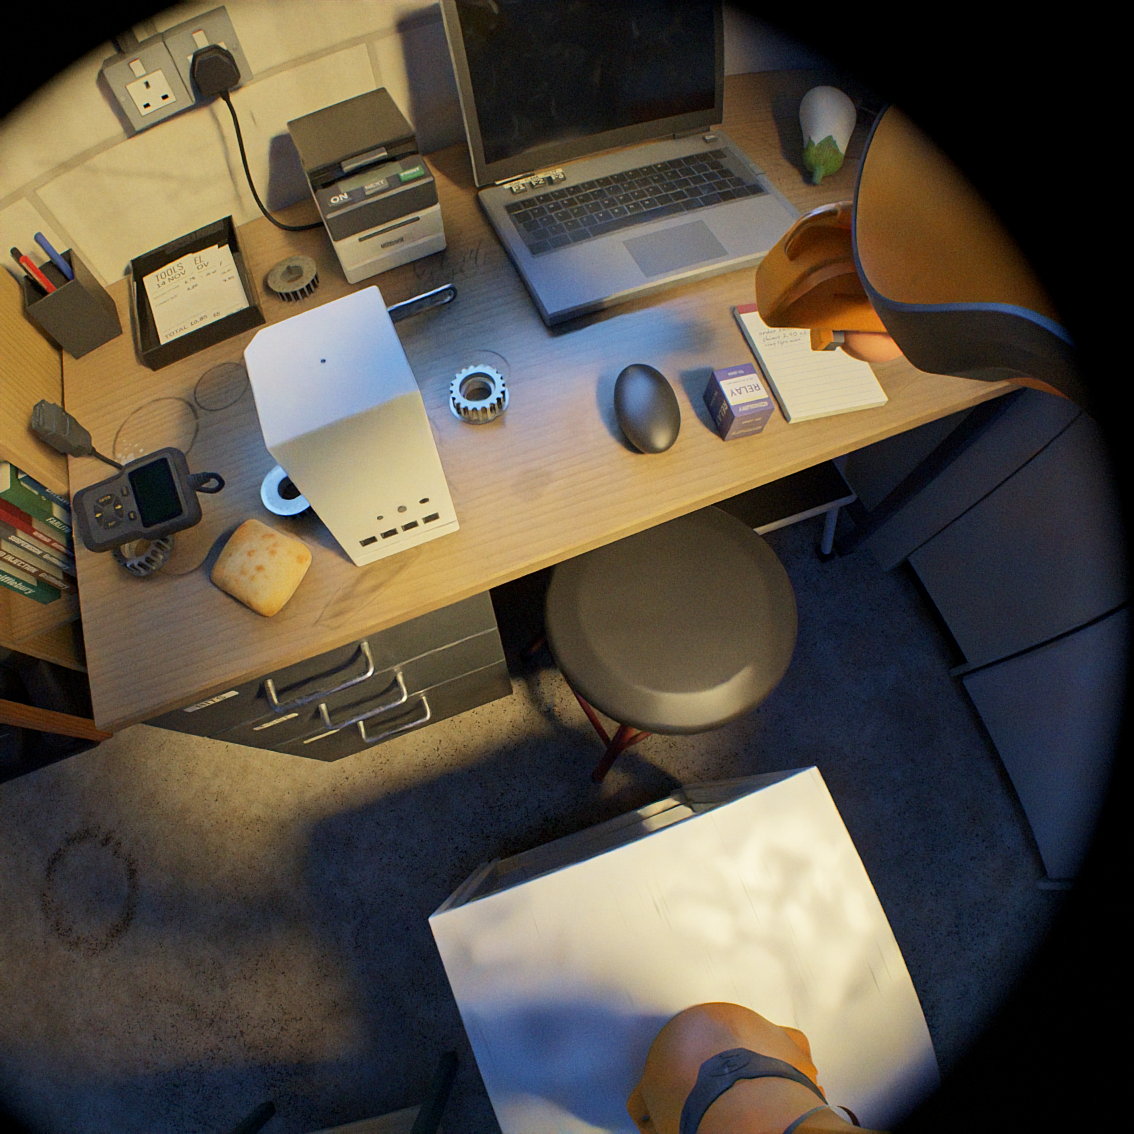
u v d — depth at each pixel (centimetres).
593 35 54.9
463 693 100.5
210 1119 105.4
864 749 110.9
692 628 72.4
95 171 62.0
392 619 54.6
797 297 28.7
